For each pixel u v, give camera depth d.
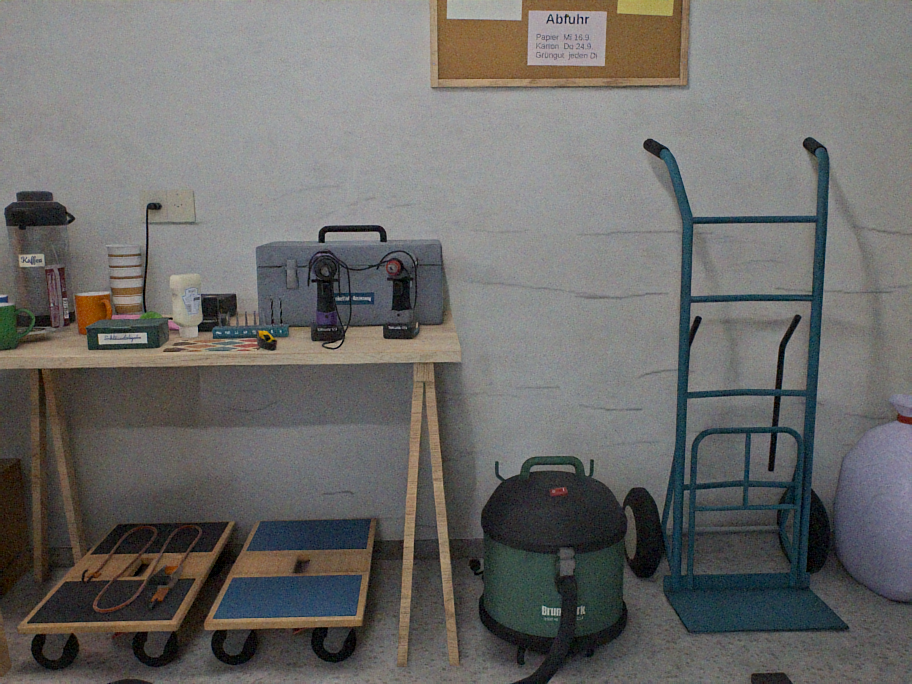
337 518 2.489
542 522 1.833
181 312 1.930
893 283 2.418
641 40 2.273
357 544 2.265
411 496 1.864
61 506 2.458
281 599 1.959
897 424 2.260
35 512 2.343
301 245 2.075
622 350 2.428
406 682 1.873
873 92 2.326
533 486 1.925
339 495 2.477
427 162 2.323
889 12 2.291
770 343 2.437
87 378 2.397
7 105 2.265
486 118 2.307
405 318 1.900
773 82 2.313
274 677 1.898
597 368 2.435
